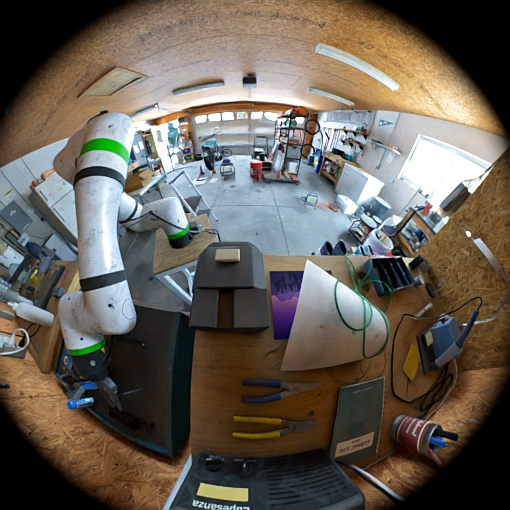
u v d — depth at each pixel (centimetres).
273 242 166.3
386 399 11.0
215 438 10.9
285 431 11.6
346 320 17.7
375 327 17.3
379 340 16.1
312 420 12.6
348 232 178.0
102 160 11.5
